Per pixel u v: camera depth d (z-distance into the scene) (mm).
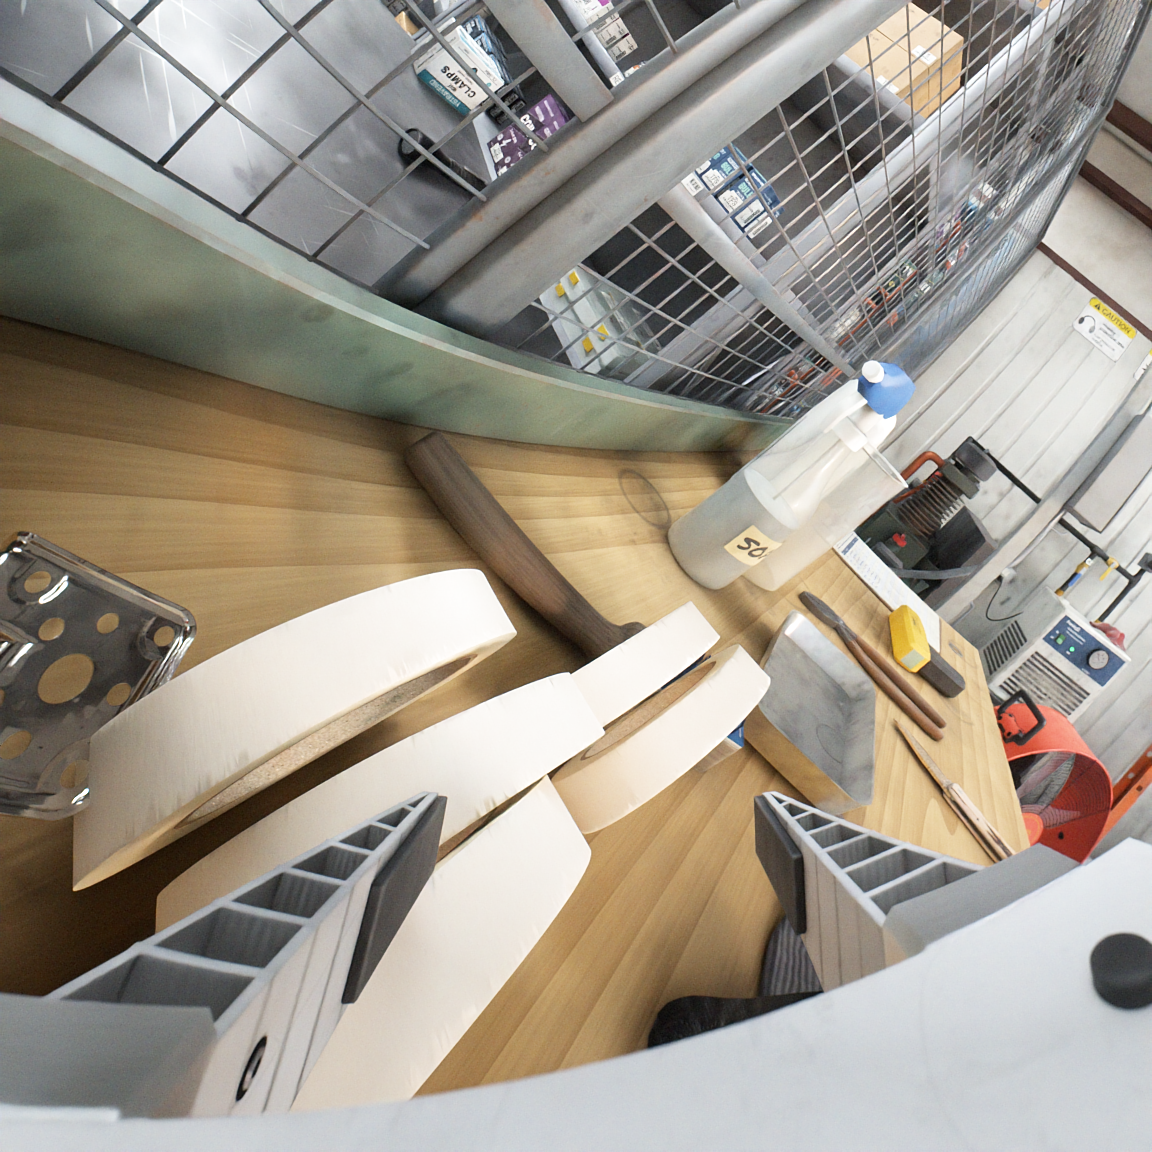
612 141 313
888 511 1293
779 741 183
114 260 71
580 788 82
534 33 241
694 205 418
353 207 307
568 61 265
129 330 78
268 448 114
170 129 149
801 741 207
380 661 52
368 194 340
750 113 372
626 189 321
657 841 95
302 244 224
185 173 149
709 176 863
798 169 1242
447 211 476
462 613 79
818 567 574
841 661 327
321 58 161
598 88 289
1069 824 665
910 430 2343
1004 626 1662
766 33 361
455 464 199
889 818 177
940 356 2565
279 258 131
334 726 54
